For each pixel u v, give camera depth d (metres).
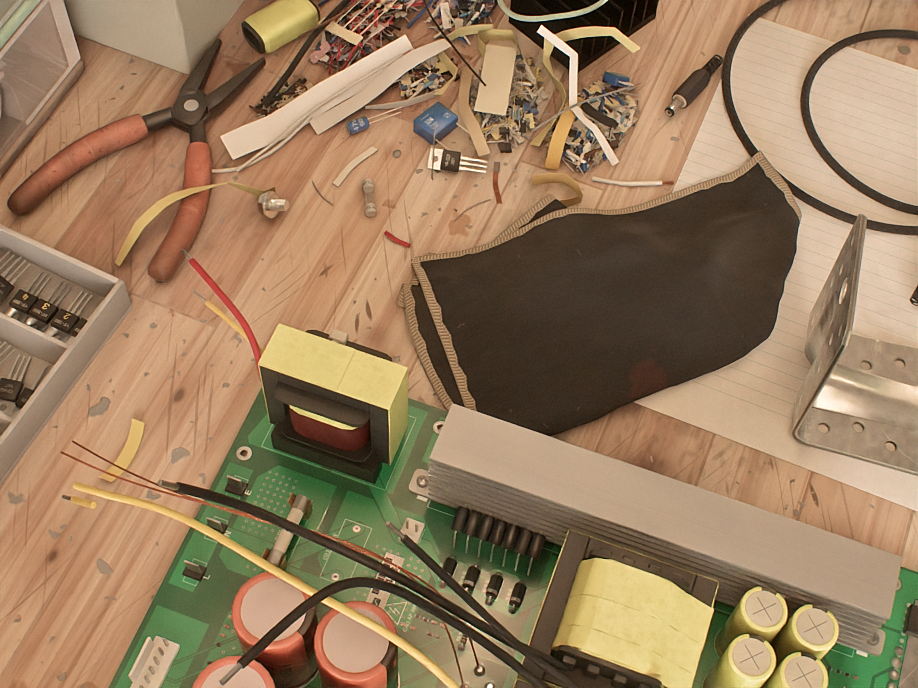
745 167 0.644
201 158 0.625
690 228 0.625
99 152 0.631
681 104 0.662
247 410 0.571
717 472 0.563
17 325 0.569
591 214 0.619
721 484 0.560
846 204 0.639
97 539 0.538
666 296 0.588
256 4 0.695
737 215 0.625
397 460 0.556
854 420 0.574
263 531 0.538
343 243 0.618
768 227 0.620
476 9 0.684
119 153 0.641
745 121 0.664
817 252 0.624
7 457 0.544
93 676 0.509
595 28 0.645
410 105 0.663
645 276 0.597
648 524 0.494
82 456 0.557
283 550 0.523
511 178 0.641
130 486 0.550
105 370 0.579
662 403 0.579
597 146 0.647
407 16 0.694
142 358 0.582
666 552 0.499
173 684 0.504
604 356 0.572
